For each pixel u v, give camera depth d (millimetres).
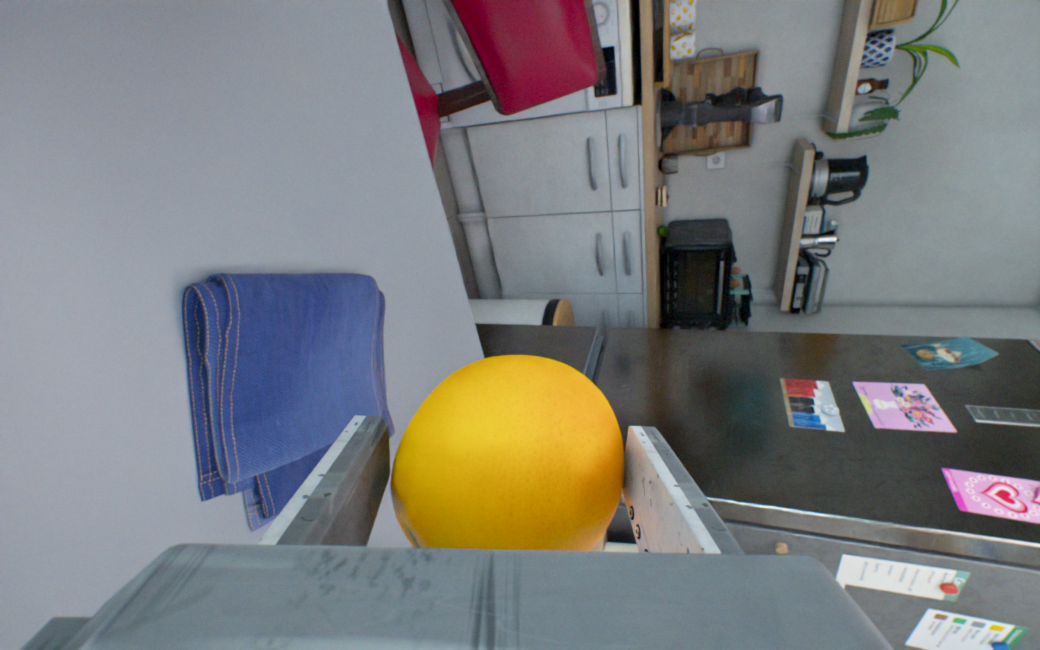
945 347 1122
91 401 233
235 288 281
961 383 1021
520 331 1496
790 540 876
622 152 1750
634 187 1837
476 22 895
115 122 239
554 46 950
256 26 315
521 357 131
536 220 2041
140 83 250
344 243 400
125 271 245
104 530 240
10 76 202
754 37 1954
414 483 109
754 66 1998
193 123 277
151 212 256
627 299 2129
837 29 1864
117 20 239
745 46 1980
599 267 2049
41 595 217
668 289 2299
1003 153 1928
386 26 447
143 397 255
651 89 1618
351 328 375
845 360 1141
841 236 2286
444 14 1672
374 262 439
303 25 352
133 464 251
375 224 439
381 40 440
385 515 466
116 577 245
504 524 102
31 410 212
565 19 906
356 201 413
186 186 274
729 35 1975
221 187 294
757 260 2472
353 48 404
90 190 230
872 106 1815
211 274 290
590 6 917
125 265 245
